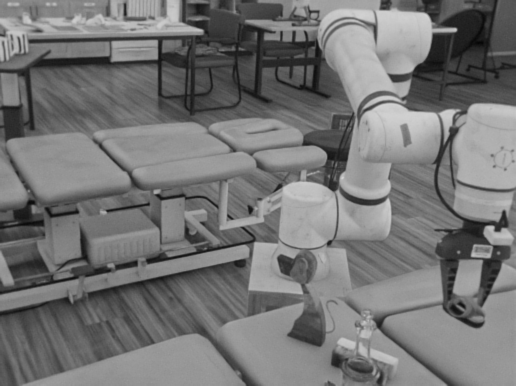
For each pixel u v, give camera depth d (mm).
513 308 1680
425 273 1826
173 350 1433
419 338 1538
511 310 1670
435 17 9844
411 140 1170
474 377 1407
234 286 2915
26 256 3068
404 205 3936
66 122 5184
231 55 8416
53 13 6941
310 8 6725
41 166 2569
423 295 1737
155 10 7360
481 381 1395
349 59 1447
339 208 1981
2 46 2592
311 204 1948
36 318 2592
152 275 2846
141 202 3752
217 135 3263
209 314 2690
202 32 5288
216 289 2882
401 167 4605
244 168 2784
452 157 1174
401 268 3168
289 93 6598
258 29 6095
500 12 7926
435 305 1738
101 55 7365
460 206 1124
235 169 2755
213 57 5690
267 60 6226
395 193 4117
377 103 1238
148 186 2571
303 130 5353
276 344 1475
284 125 3204
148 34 5062
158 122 5333
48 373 2279
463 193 1113
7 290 2477
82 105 5702
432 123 1178
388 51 1652
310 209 1954
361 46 1483
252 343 1475
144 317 2642
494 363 1453
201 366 1386
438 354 1484
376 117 1175
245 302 2794
